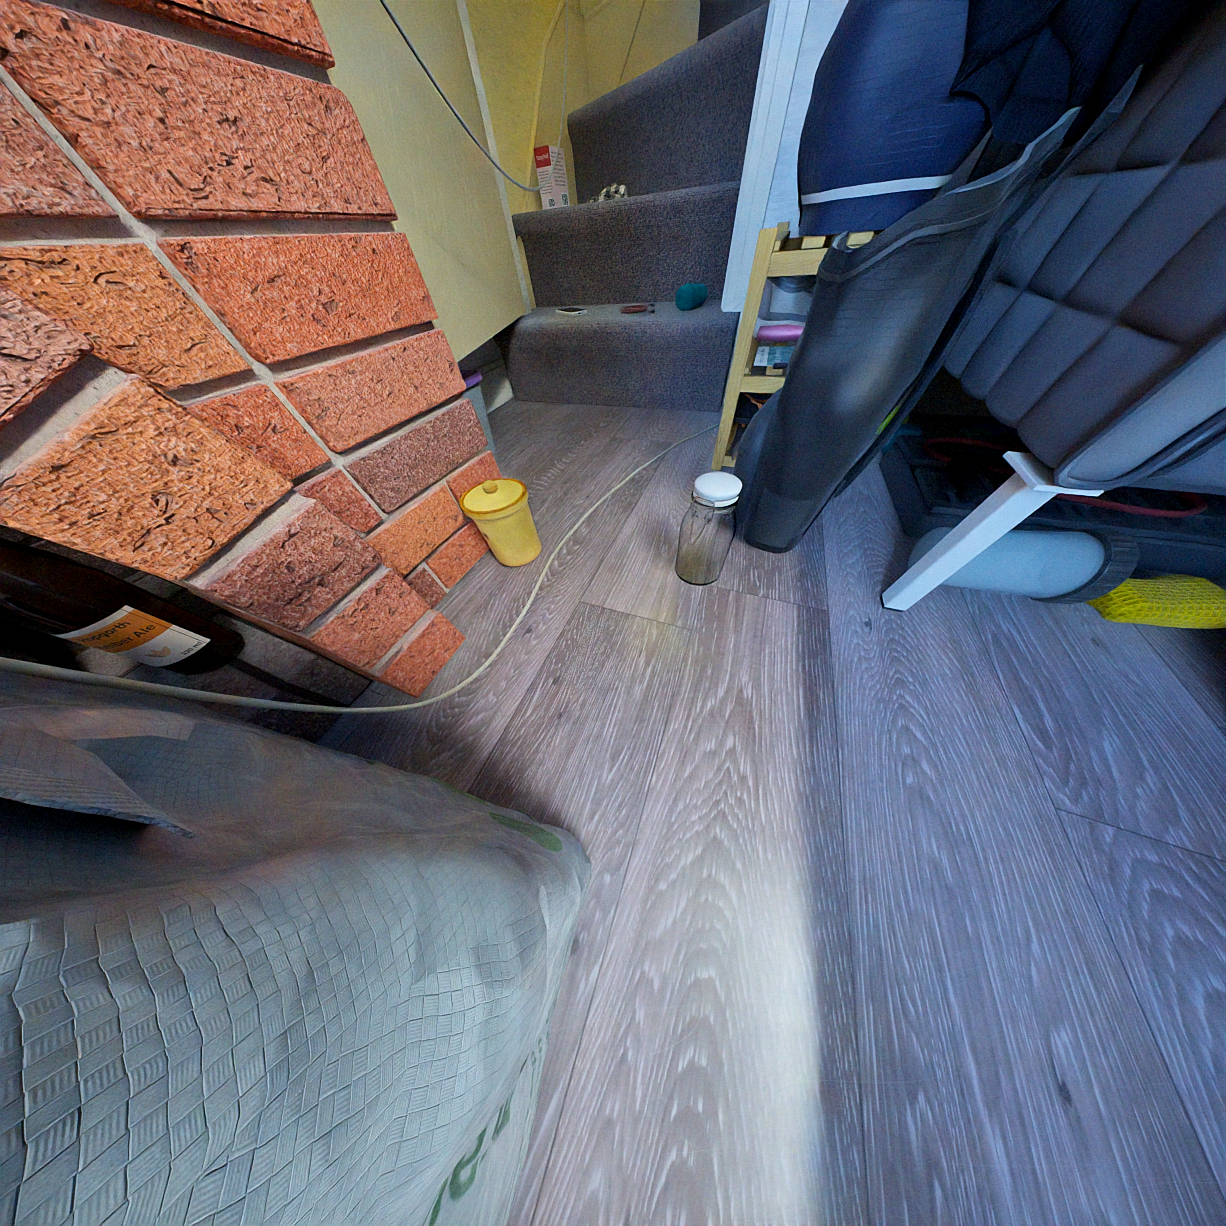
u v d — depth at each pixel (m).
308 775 0.149
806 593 0.443
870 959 0.221
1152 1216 0.160
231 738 0.120
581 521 0.588
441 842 0.087
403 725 0.357
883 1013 0.206
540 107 0.921
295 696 0.316
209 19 0.188
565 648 0.410
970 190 0.206
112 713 0.103
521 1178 0.178
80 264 0.172
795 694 0.349
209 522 0.185
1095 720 0.311
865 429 0.318
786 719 0.332
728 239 0.834
